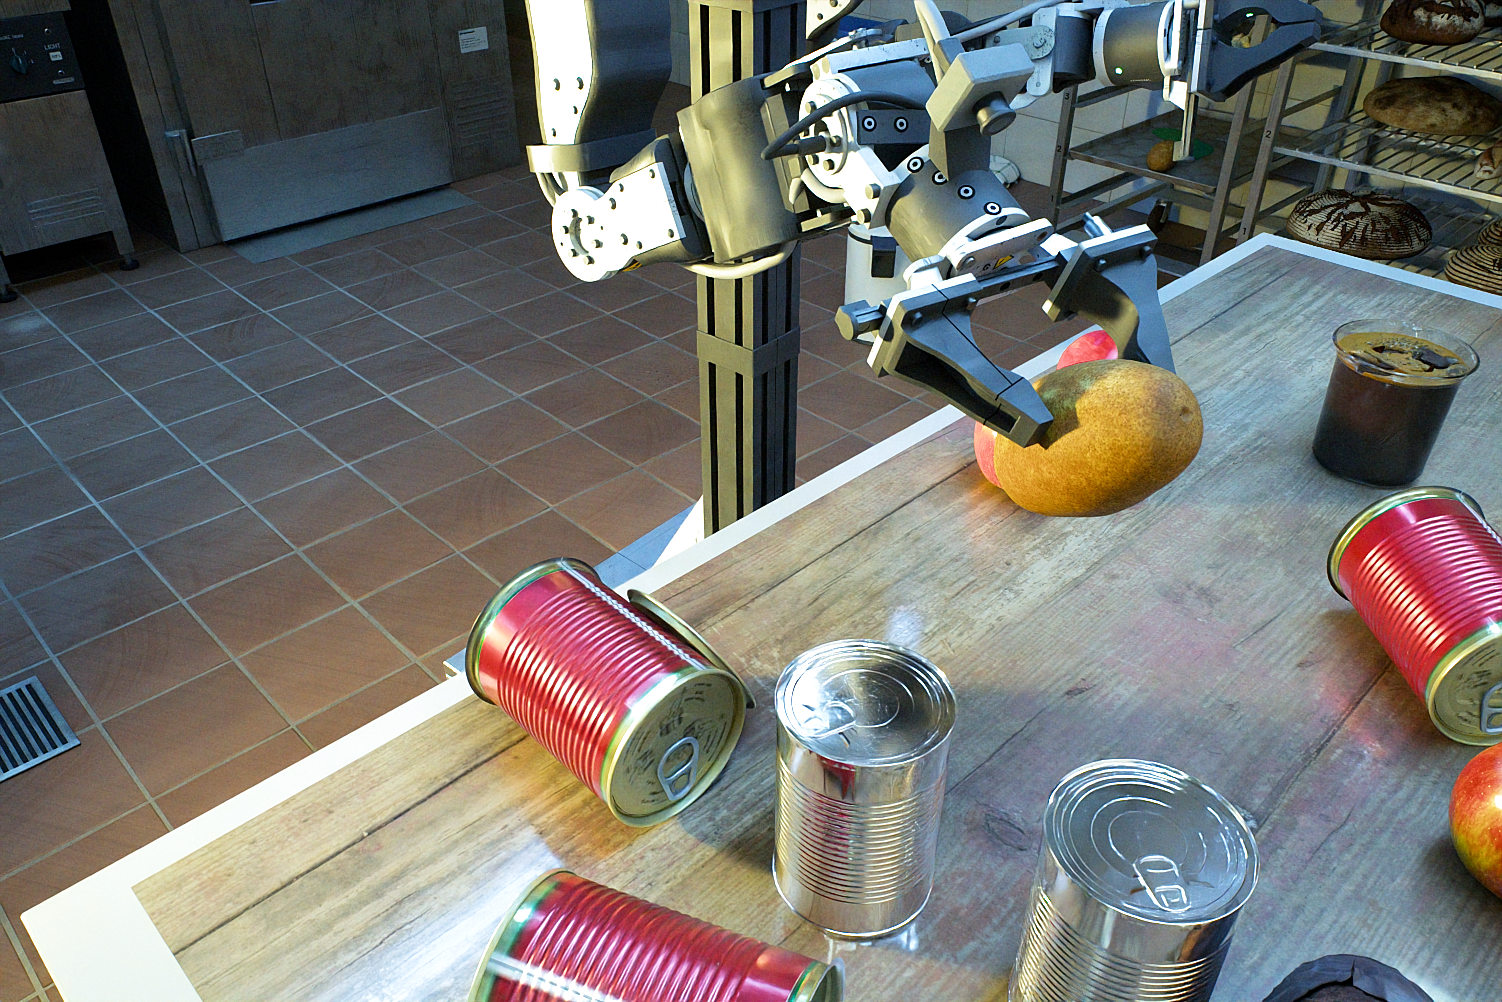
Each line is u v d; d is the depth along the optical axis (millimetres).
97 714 1726
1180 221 3432
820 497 807
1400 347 808
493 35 3637
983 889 534
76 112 2883
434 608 1933
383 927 517
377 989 492
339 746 611
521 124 4305
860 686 491
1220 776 592
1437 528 628
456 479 2266
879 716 476
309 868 544
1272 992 443
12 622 1904
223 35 3031
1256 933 515
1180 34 836
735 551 754
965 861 547
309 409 2499
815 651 509
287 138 3257
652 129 743
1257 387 942
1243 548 757
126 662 1821
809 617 698
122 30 2919
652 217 676
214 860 548
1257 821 567
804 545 760
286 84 3195
